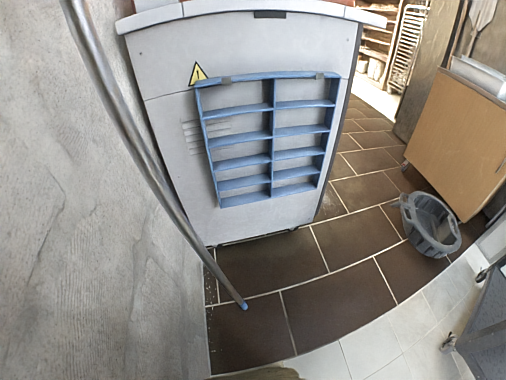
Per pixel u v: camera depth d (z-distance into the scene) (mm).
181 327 487
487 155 626
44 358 86
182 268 637
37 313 99
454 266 785
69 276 156
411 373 499
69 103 183
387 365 551
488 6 493
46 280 123
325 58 422
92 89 235
